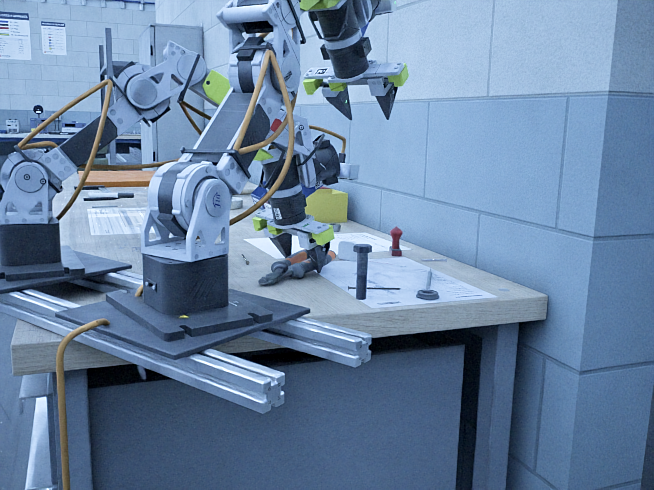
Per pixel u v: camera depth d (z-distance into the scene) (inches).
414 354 39.59
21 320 31.91
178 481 35.55
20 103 339.89
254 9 29.77
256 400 22.43
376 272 43.86
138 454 34.44
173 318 26.95
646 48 34.65
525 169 40.84
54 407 30.83
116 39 350.87
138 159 179.18
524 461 42.24
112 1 346.76
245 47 30.76
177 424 34.92
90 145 36.02
